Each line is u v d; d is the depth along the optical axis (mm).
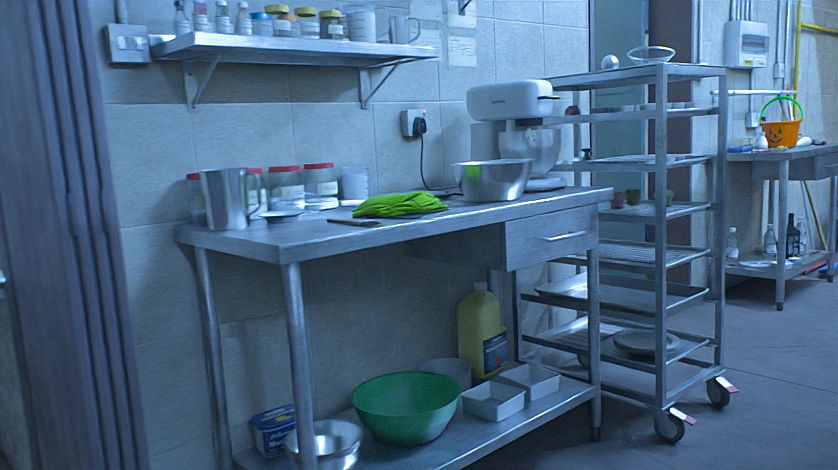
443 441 1792
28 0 1005
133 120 1583
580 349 2331
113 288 1130
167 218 1657
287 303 1331
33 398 1452
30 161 1128
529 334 2700
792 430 2164
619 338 2355
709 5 3523
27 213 1211
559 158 2742
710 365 2393
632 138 3686
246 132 1782
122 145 1571
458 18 2283
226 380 1801
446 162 2301
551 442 2166
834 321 3256
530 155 1983
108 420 1132
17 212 1281
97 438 1122
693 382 2226
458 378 2089
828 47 4800
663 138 1959
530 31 2550
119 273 1124
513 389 1999
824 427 2174
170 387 1697
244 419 1848
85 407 1106
